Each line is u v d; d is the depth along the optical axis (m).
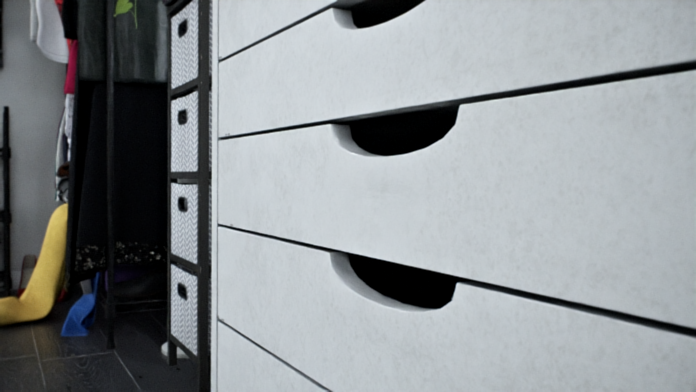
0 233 2.463
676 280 0.210
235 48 0.589
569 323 0.249
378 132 0.674
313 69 0.447
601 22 0.235
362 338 0.390
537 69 0.263
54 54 2.181
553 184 0.256
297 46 0.470
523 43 0.270
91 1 1.741
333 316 0.423
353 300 0.399
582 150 0.243
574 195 0.247
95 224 1.758
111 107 1.761
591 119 0.239
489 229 0.289
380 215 0.371
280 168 0.499
